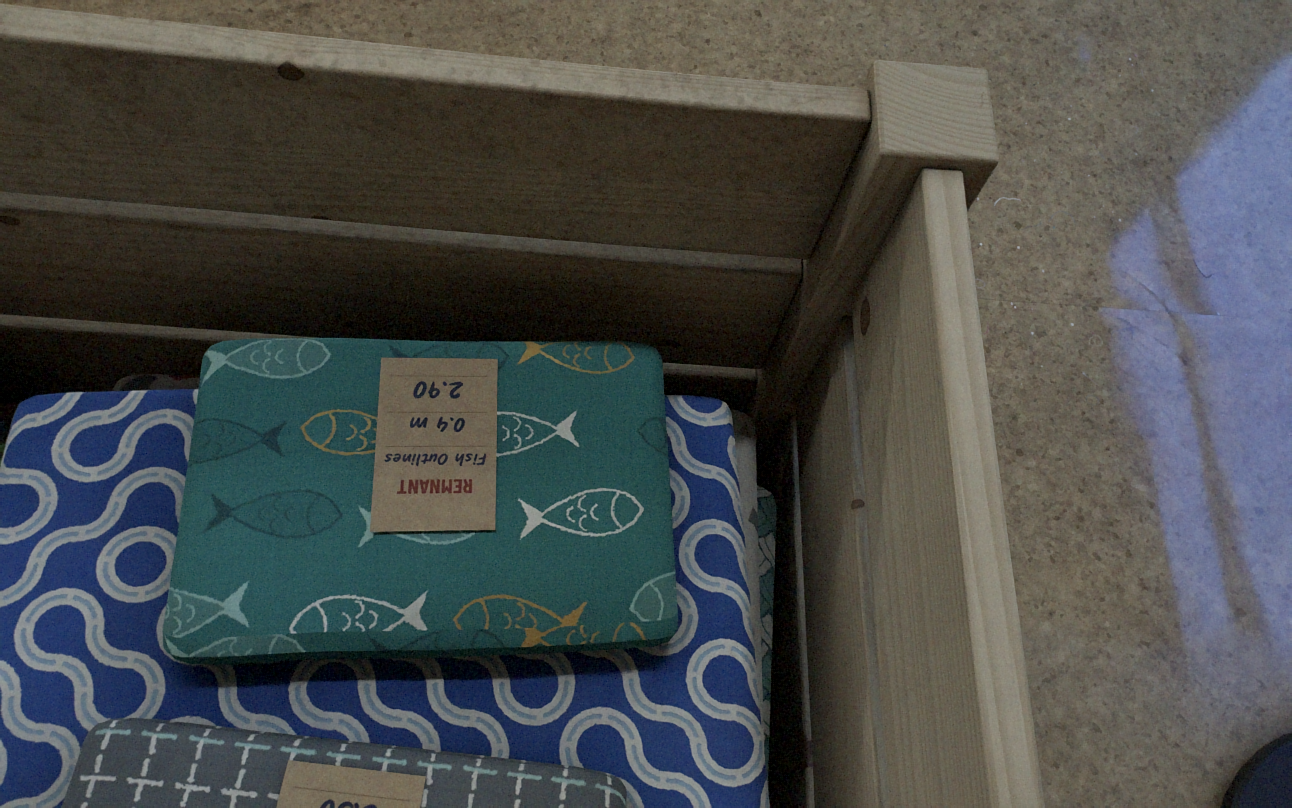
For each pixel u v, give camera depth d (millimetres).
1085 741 1070
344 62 404
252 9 1354
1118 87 1443
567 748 445
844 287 487
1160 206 1365
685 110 414
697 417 516
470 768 415
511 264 511
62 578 454
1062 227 1337
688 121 420
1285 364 1283
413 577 443
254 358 477
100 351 599
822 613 508
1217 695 1104
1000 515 352
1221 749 1081
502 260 508
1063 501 1179
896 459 415
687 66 1388
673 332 564
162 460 480
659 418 487
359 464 462
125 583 455
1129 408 1237
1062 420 1221
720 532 490
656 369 498
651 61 1385
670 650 466
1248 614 1144
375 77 404
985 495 355
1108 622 1125
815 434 542
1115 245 1333
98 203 492
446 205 472
